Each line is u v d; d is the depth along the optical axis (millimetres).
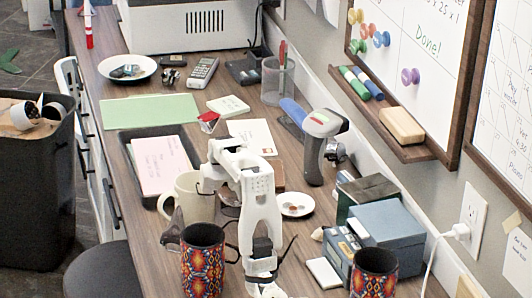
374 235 1571
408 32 1629
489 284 1476
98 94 2210
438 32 1518
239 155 1507
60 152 2655
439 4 1502
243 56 2430
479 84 1396
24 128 2640
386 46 1718
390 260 1512
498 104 1359
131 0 2310
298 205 1803
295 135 2051
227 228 1743
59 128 2598
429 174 1642
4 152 2567
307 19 2191
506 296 1427
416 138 1590
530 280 1349
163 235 1659
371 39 1797
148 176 1854
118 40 2493
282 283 1605
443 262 1594
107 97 2198
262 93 2196
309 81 2182
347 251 1583
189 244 1506
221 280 1559
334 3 1965
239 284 1598
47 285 2756
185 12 2367
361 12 1816
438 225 1632
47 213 2685
